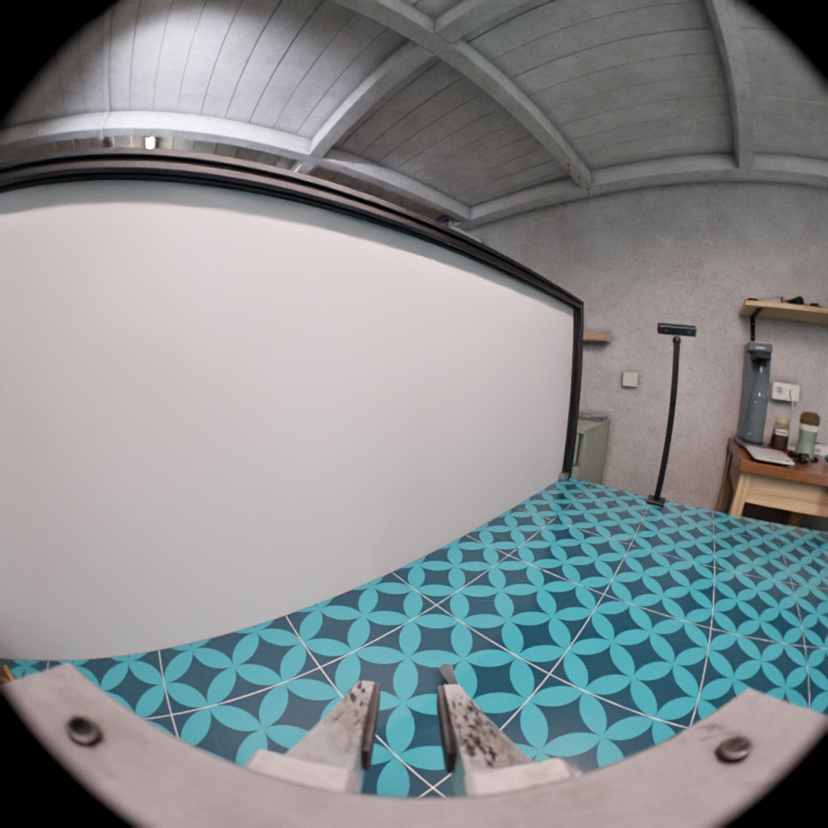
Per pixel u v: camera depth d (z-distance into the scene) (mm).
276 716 218
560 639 362
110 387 226
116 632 206
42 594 133
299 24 435
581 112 847
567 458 1049
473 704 62
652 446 1321
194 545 303
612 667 289
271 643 332
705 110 538
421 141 1199
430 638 381
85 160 125
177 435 287
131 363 241
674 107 613
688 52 313
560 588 483
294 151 1089
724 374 1031
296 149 1088
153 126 615
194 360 293
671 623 338
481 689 288
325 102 875
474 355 631
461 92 846
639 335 1336
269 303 347
